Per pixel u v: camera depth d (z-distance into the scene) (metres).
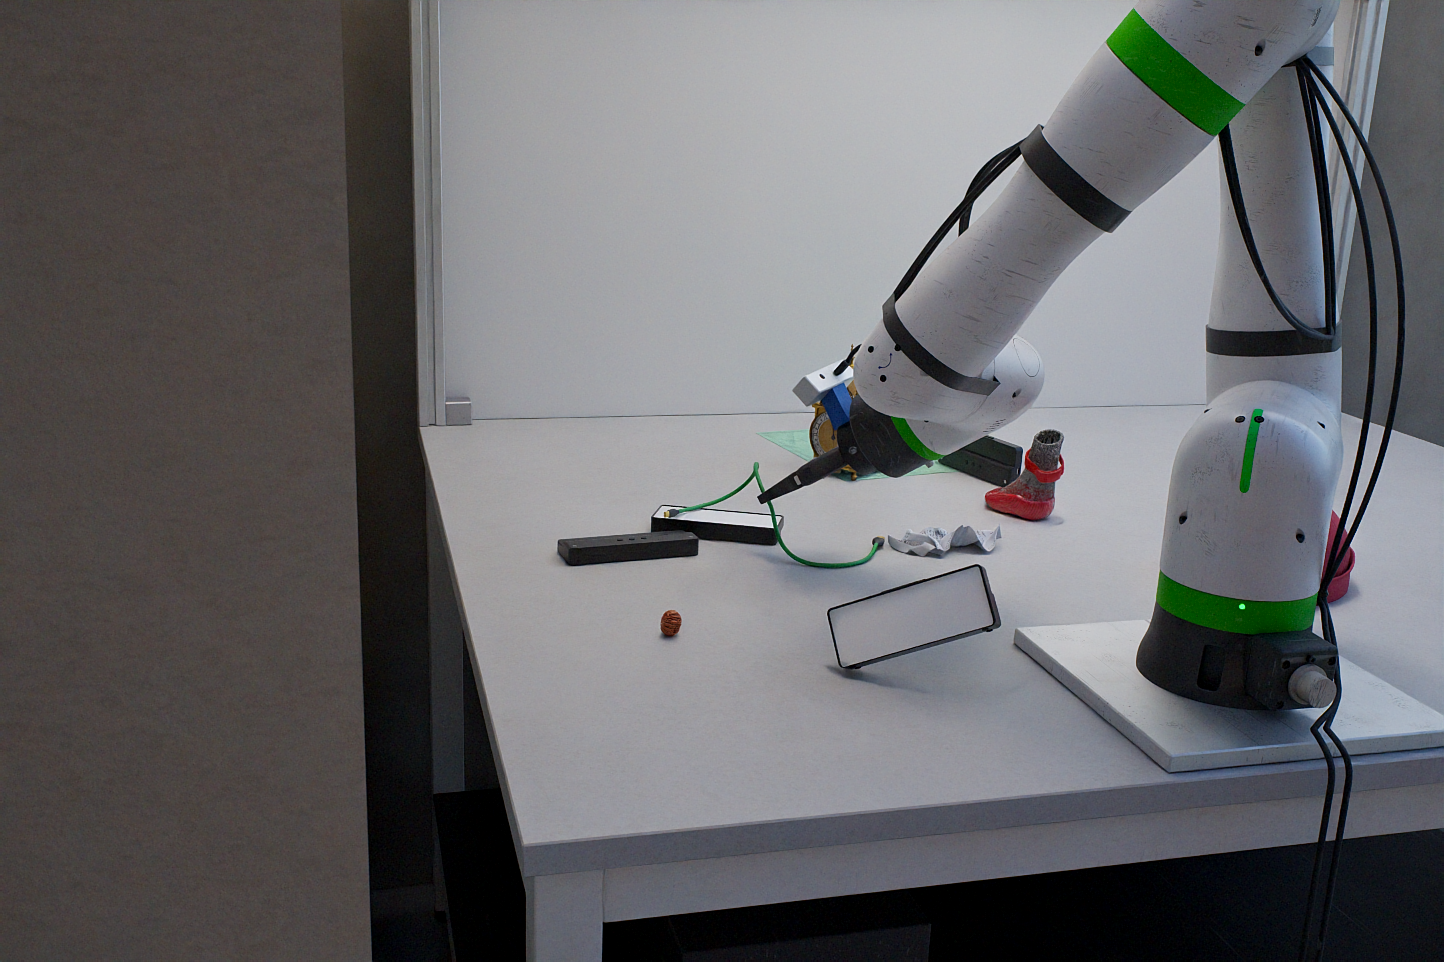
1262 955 1.967
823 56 2.215
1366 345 2.683
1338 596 1.566
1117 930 2.012
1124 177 1.203
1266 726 1.202
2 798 0.624
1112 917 2.044
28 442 0.587
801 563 1.618
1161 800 1.136
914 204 2.319
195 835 0.651
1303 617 1.236
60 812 0.632
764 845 1.053
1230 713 1.225
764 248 2.274
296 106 0.578
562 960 1.046
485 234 2.156
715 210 2.237
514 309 2.198
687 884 1.056
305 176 0.586
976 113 2.304
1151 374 2.518
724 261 2.263
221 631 0.629
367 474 2.274
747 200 2.246
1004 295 1.274
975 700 1.271
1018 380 1.415
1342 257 2.508
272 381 0.605
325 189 0.590
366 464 2.269
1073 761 1.162
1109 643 1.371
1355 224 2.606
